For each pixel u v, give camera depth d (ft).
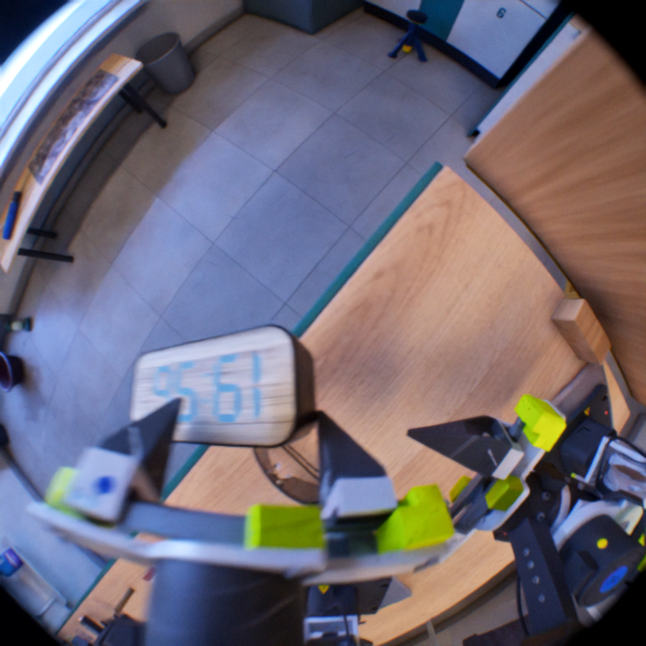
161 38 2.860
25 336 4.340
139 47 2.832
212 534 0.246
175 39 2.942
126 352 4.238
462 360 1.057
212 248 4.064
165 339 4.192
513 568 4.362
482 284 1.032
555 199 0.709
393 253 1.037
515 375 1.052
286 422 0.439
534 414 0.431
